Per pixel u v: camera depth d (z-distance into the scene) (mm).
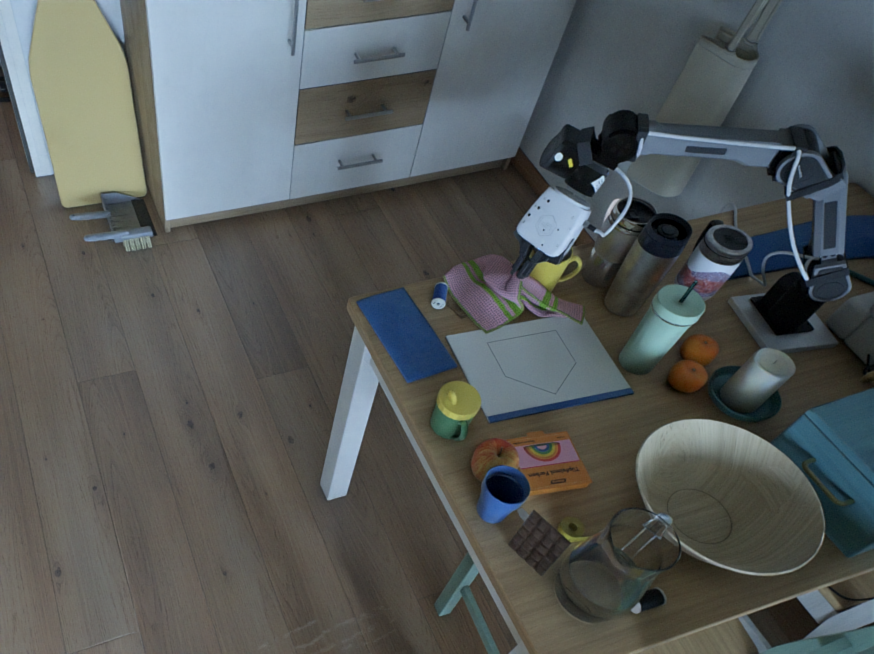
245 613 1910
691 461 1328
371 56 2364
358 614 1933
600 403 1426
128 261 2565
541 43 2563
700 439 1315
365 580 1987
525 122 2823
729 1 2064
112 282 2505
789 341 1532
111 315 2425
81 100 2456
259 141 2464
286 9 2150
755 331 1542
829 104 1885
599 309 1564
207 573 1961
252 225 2719
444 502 1417
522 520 1270
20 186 2722
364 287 2593
